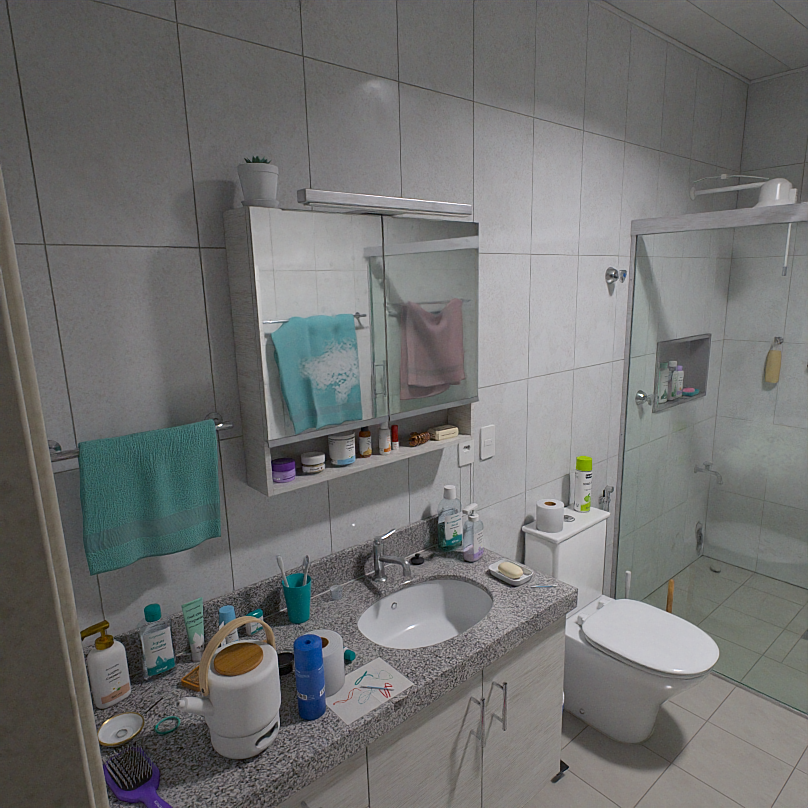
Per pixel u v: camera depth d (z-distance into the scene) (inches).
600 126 86.74
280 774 40.73
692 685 76.02
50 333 44.27
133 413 49.13
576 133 83.19
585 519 90.12
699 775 79.03
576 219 86.34
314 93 55.55
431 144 65.96
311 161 56.44
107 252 45.98
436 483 75.09
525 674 61.38
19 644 6.56
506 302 78.74
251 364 51.90
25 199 41.97
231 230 50.58
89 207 44.69
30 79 41.10
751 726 87.38
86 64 43.15
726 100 112.55
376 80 59.88
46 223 43.03
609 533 108.11
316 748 42.93
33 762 6.85
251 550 58.65
